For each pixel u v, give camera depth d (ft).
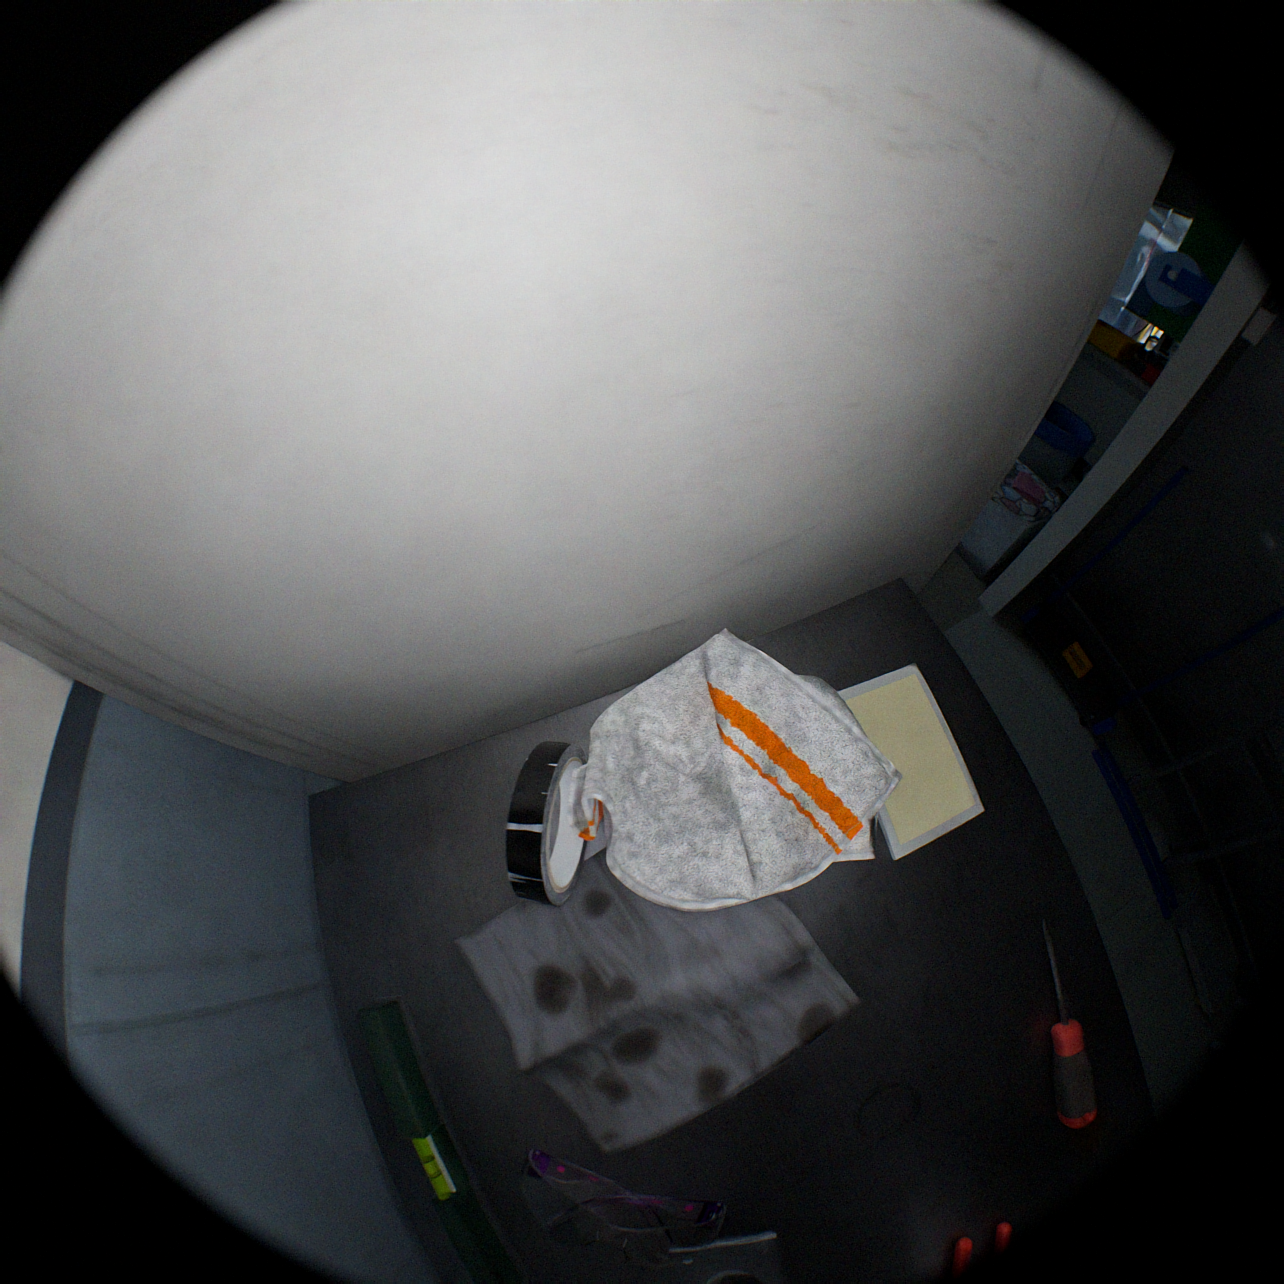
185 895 0.480
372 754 1.166
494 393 0.444
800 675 0.993
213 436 0.304
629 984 0.704
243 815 0.763
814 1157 0.424
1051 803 2.881
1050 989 0.502
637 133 0.228
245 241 0.176
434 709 1.060
